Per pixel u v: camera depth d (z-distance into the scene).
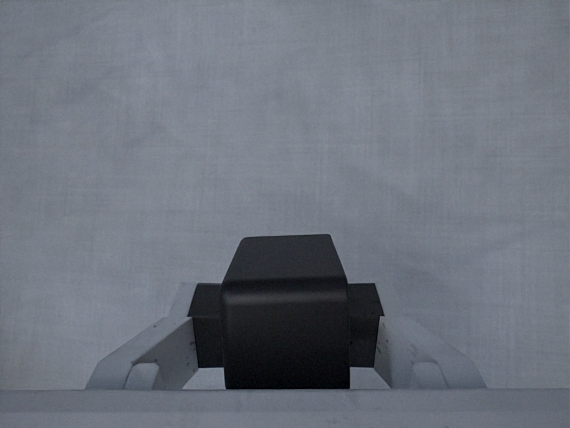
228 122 0.371
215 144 0.371
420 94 0.337
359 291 0.122
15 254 0.406
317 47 0.359
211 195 0.368
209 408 0.076
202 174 0.371
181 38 0.389
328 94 0.353
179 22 0.391
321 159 0.349
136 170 0.386
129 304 0.375
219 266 0.360
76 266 0.390
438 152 0.329
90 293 0.384
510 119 0.320
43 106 0.416
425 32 0.340
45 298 0.394
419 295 0.322
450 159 0.327
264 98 0.365
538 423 0.074
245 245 0.134
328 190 0.345
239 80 0.372
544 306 0.303
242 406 0.077
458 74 0.332
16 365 0.394
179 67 0.387
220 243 0.362
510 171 0.317
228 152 0.368
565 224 0.305
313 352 0.102
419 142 0.333
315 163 0.350
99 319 0.380
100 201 0.391
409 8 0.345
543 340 0.301
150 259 0.375
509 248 0.312
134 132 0.390
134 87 0.395
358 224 0.338
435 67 0.336
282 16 0.369
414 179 0.331
